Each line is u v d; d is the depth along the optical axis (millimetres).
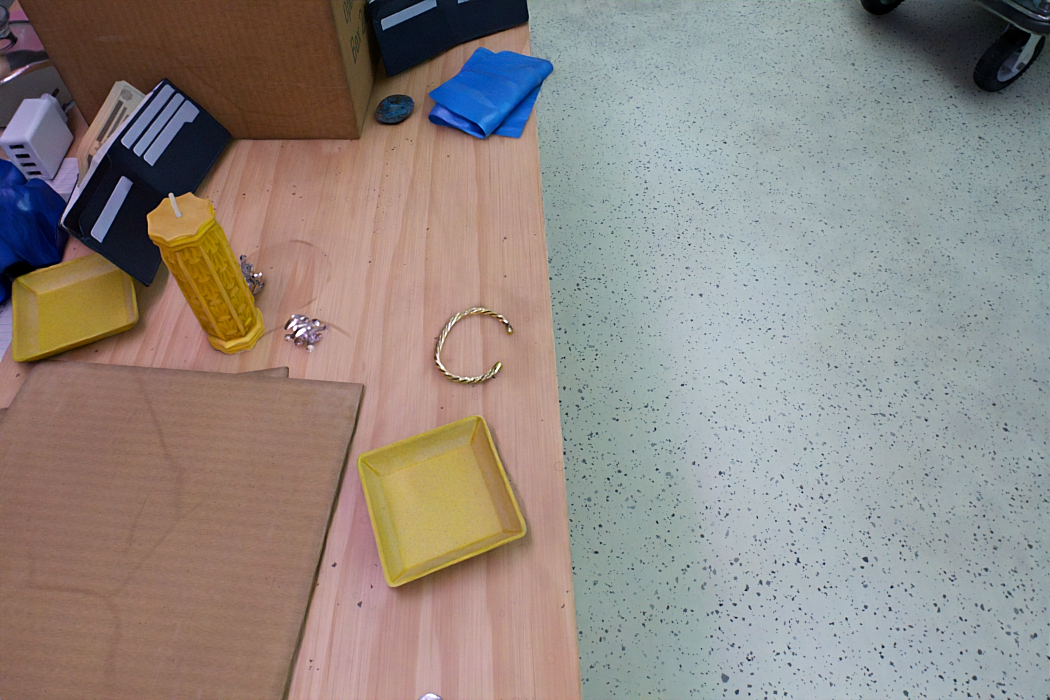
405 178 667
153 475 474
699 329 1592
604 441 1421
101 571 435
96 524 453
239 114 682
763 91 2147
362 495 470
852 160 1944
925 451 1398
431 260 601
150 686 394
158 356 543
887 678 1148
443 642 413
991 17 2390
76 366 529
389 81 765
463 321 560
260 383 517
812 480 1363
